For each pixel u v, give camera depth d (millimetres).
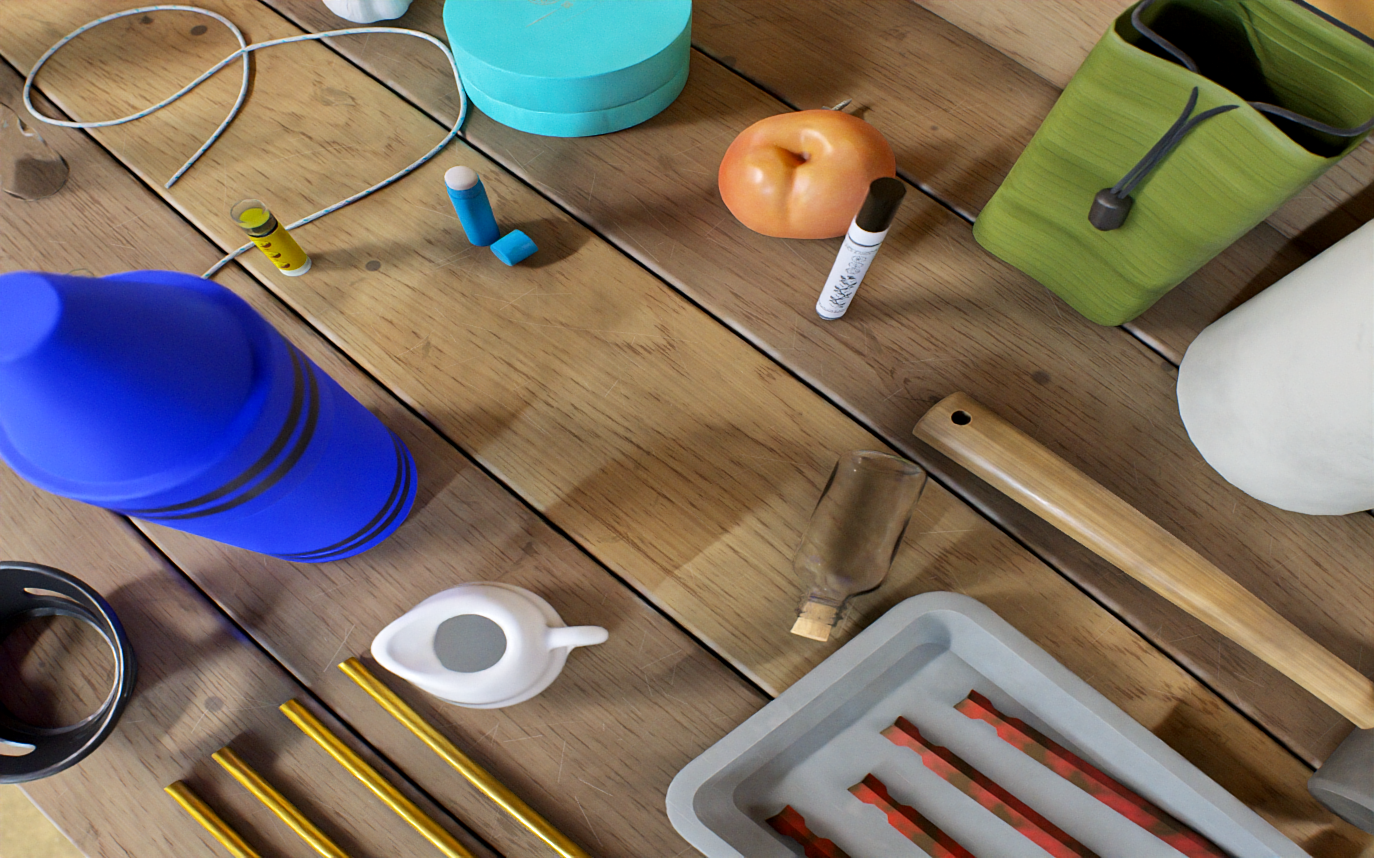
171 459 270
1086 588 453
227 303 290
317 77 536
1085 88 355
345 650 438
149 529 453
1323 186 463
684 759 425
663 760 425
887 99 535
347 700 431
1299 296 383
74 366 232
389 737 426
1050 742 422
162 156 519
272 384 282
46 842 1139
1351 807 388
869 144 437
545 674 398
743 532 457
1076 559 455
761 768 420
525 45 472
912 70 542
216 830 403
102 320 235
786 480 465
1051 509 439
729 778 416
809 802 416
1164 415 478
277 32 547
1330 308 357
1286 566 455
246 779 410
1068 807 415
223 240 502
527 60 469
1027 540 459
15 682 429
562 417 474
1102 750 420
